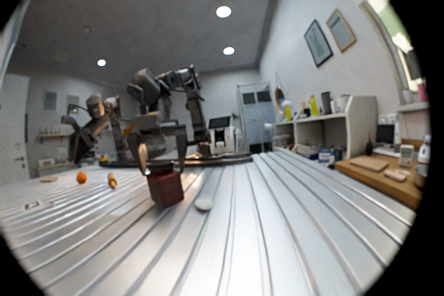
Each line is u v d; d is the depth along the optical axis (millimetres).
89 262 72
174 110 3893
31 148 925
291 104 1510
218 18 1586
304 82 1223
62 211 168
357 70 412
